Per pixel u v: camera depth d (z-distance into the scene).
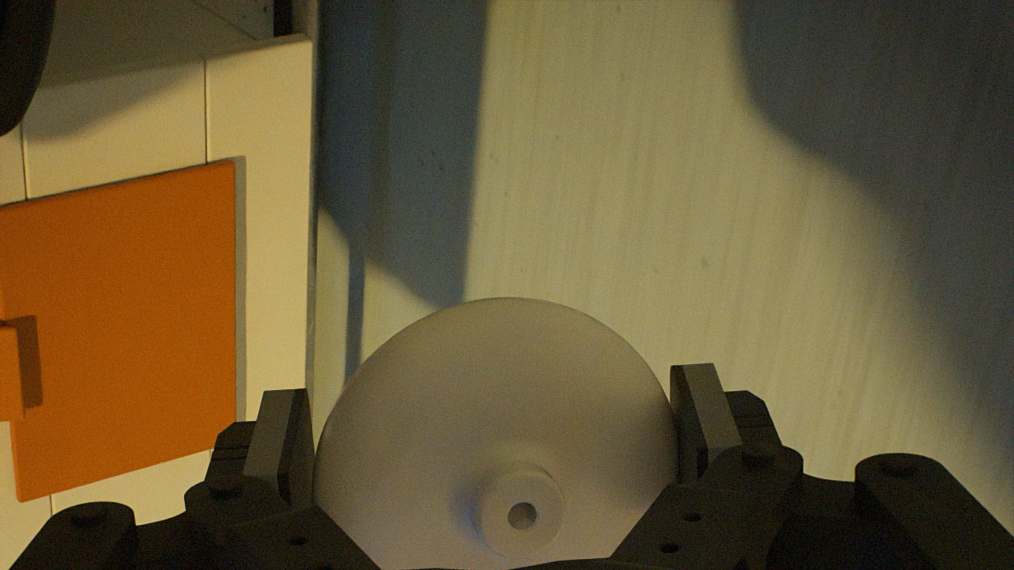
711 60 0.468
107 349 0.455
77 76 0.416
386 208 0.634
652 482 0.286
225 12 0.590
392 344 0.272
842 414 0.464
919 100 0.412
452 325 0.271
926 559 0.224
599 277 0.537
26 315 0.436
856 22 0.421
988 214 0.404
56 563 0.237
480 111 0.566
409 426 0.272
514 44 0.540
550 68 0.528
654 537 0.222
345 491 0.275
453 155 0.587
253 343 0.484
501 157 0.564
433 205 0.607
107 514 0.250
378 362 0.272
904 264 0.430
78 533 0.245
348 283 0.675
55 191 0.426
